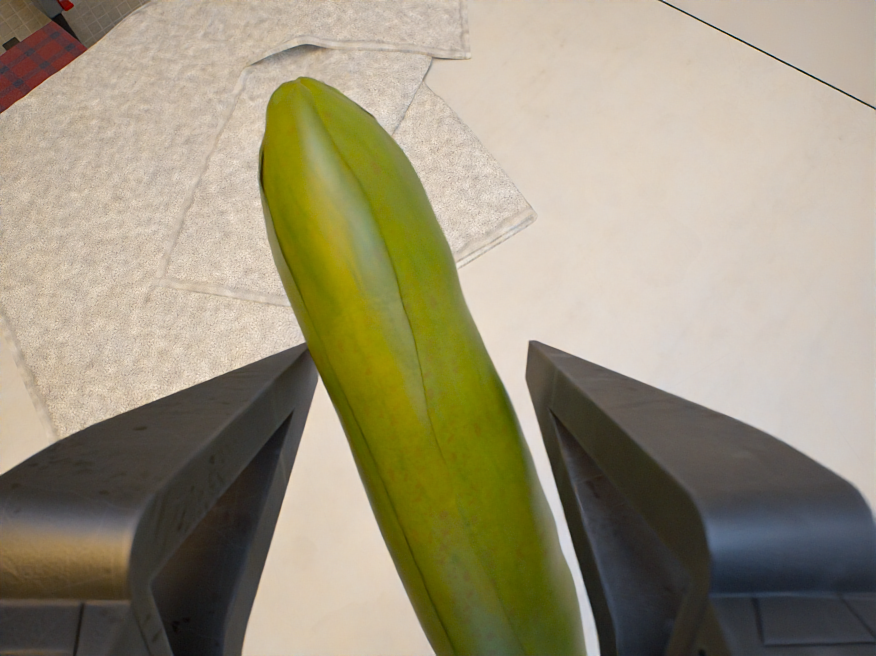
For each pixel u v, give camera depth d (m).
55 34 0.999
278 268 0.129
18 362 0.525
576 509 0.116
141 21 0.685
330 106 0.123
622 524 0.113
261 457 0.121
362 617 0.434
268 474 0.119
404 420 0.123
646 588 0.105
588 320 0.514
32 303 0.547
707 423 0.094
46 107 0.641
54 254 0.567
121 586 0.069
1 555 0.069
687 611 0.076
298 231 0.120
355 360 0.122
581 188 0.567
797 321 0.503
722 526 0.071
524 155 0.586
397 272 0.120
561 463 0.124
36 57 0.979
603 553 0.109
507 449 0.129
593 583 0.109
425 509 0.125
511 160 0.584
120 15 1.250
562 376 0.120
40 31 1.006
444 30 0.646
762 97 0.598
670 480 0.079
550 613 0.132
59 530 0.069
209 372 0.511
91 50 0.671
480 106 0.613
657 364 0.496
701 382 0.488
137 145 0.613
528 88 0.619
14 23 1.119
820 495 0.074
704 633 0.072
